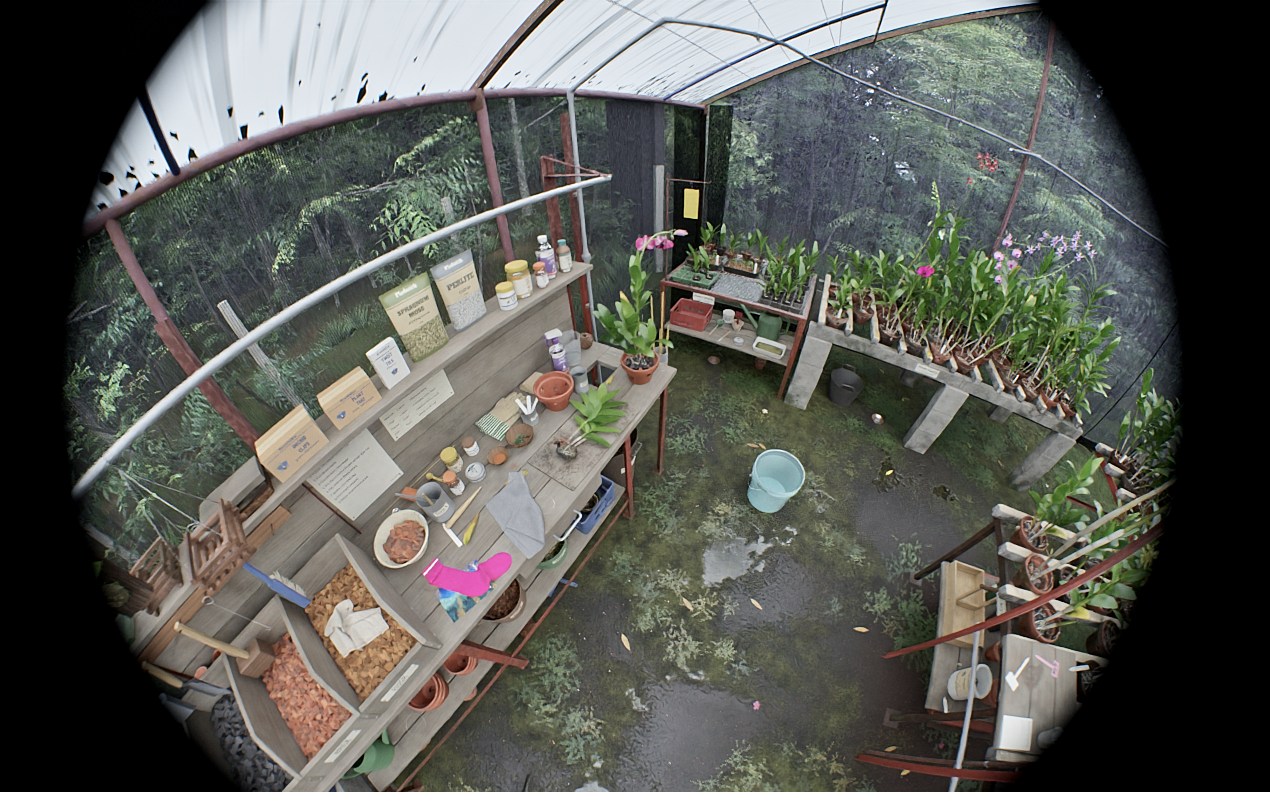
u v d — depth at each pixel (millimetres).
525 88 1073
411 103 755
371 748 669
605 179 1143
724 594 1545
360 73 551
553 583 1408
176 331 427
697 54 1358
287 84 411
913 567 1453
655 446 2332
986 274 1456
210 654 445
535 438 1334
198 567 327
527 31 706
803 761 855
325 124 582
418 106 785
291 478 633
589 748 1007
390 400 848
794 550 1681
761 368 2885
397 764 714
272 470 589
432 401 1167
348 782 580
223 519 395
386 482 1065
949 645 868
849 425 2339
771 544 1729
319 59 414
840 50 1560
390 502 1099
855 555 1590
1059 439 1246
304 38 331
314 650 561
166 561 341
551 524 1050
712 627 1421
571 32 849
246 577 604
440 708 938
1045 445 1358
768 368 2906
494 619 1193
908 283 1801
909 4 859
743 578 1600
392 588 828
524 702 1162
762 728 1013
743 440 2318
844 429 2314
